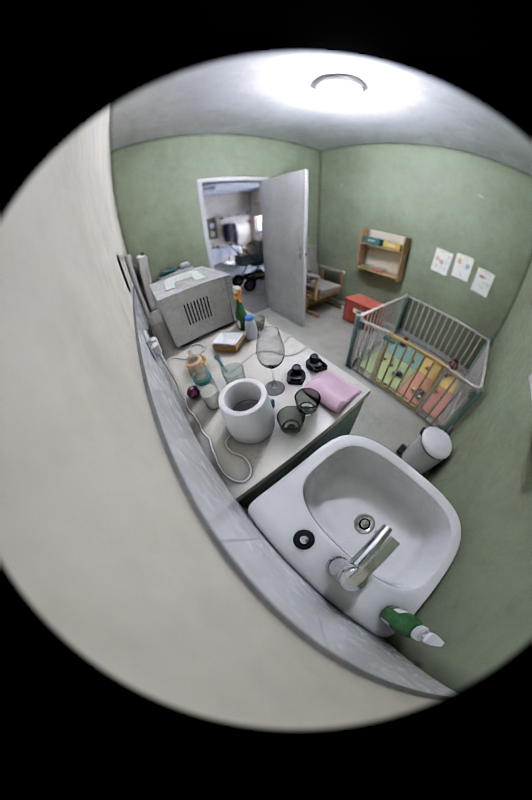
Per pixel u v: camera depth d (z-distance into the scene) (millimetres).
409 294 2193
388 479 522
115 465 84
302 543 336
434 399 1772
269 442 537
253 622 70
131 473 98
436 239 1491
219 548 137
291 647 61
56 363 58
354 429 1578
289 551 342
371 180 1483
